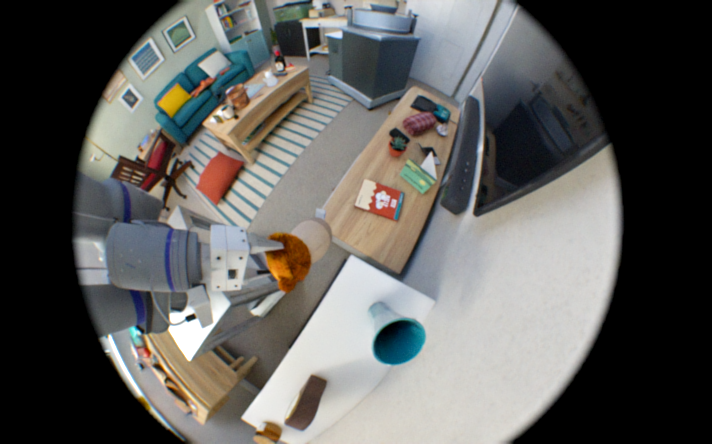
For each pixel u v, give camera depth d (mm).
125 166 420
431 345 265
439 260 475
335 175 1281
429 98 904
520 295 139
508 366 83
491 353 126
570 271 64
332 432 217
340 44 961
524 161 158
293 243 305
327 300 364
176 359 332
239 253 207
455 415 84
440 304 338
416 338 209
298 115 1457
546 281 101
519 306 130
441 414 103
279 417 247
